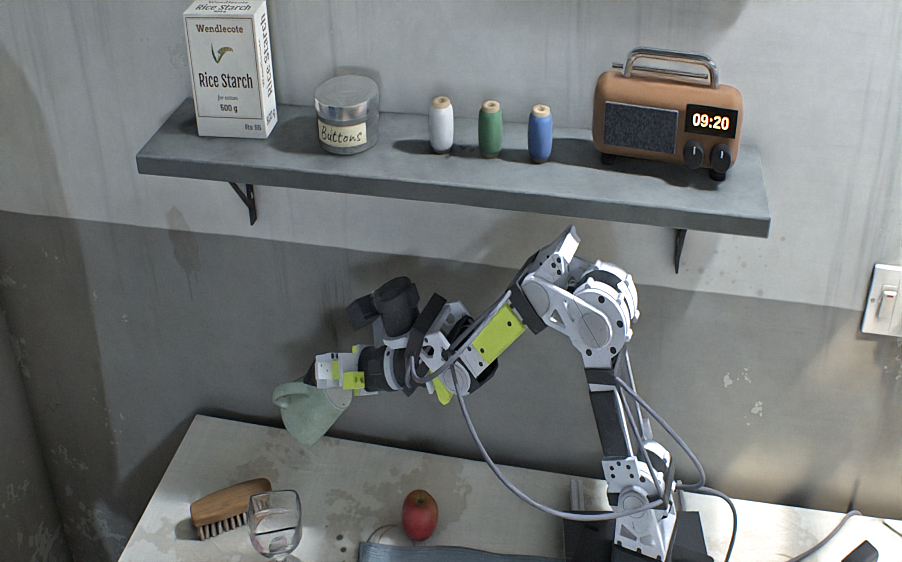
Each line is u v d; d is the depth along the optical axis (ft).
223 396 5.458
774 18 3.766
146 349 5.437
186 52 4.481
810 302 4.308
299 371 5.231
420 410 5.153
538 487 4.935
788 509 4.739
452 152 4.037
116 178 4.924
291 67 4.390
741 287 4.357
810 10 3.714
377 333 4.487
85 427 5.883
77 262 5.261
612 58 4.013
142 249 5.102
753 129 4.002
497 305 3.782
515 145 4.072
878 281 4.147
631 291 3.779
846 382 4.453
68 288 5.370
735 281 4.351
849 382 4.449
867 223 4.064
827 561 4.468
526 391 4.927
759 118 3.974
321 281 4.911
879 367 4.372
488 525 4.747
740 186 3.757
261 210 4.799
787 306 4.344
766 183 4.099
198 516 4.651
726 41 3.859
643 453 3.841
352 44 4.266
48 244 5.253
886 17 3.646
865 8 3.652
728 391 4.636
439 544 4.663
